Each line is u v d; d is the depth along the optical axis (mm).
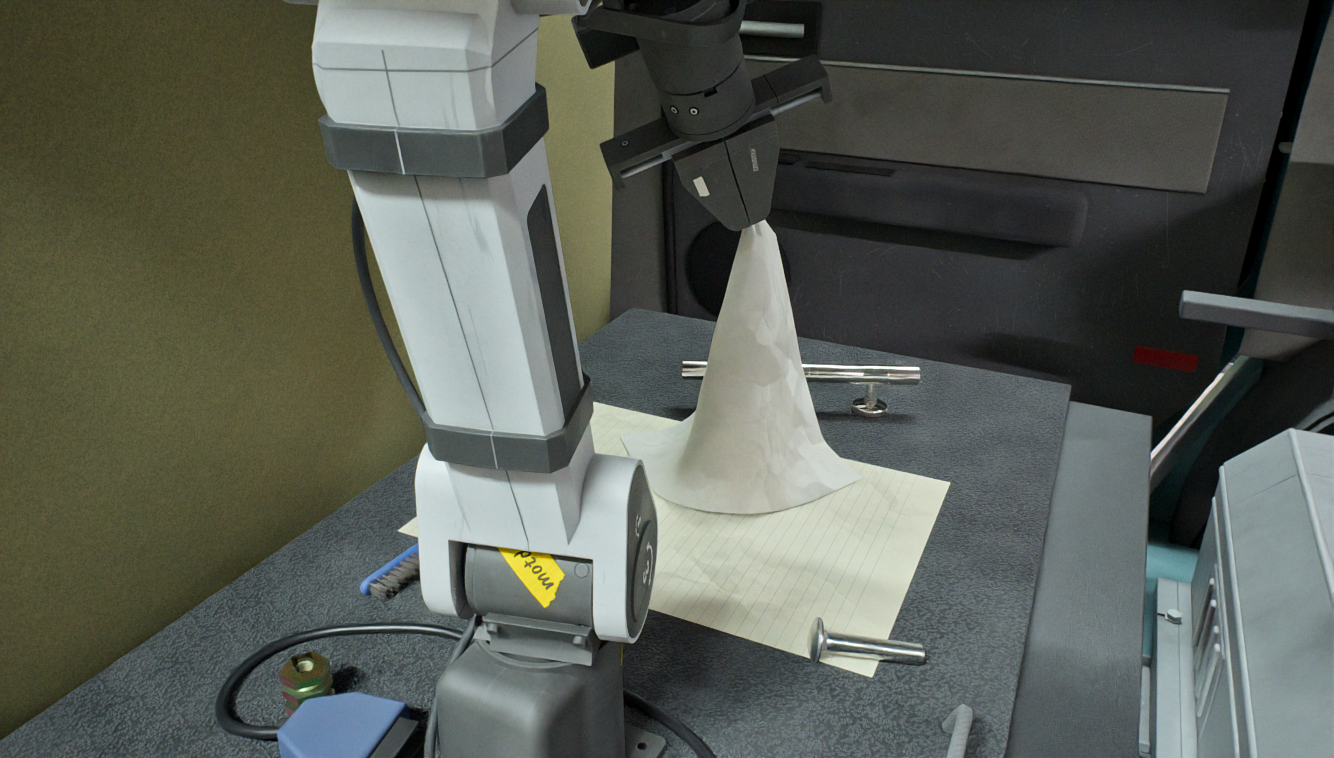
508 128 270
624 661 554
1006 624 592
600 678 433
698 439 692
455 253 296
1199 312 834
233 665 543
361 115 268
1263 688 535
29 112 492
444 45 253
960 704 528
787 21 1113
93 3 511
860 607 603
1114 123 1010
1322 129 948
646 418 835
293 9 631
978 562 651
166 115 563
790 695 532
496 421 347
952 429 829
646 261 1294
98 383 559
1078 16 998
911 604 608
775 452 707
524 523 387
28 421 526
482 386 336
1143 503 748
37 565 548
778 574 633
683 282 1285
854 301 1197
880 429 826
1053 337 1112
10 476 523
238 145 613
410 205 287
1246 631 586
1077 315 1095
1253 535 666
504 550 407
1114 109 1006
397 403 815
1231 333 1125
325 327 718
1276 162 1019
